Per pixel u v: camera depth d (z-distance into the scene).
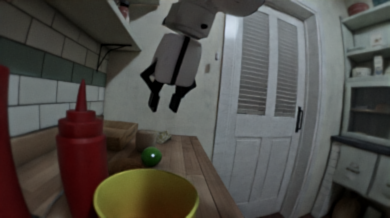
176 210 0.127
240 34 1.009
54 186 0.181
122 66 0.723
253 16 1.041
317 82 1.023
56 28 0.279
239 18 1.001
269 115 1.094
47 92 0.294
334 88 1.059
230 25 0.810
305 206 1.091
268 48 1.077
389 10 0.534
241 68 1.049
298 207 1.042
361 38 0.988
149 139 0.467
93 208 0.103
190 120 0.815
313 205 1.123
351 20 0.935
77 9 0.281
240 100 1.047
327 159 1.097
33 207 0.111
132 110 0.749
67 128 0.095
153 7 0.731
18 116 0.190
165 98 0.781
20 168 0.170
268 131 1.101
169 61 0.271
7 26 0.120
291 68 1.121
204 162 0.456
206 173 0.381
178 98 0.340
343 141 0.932
